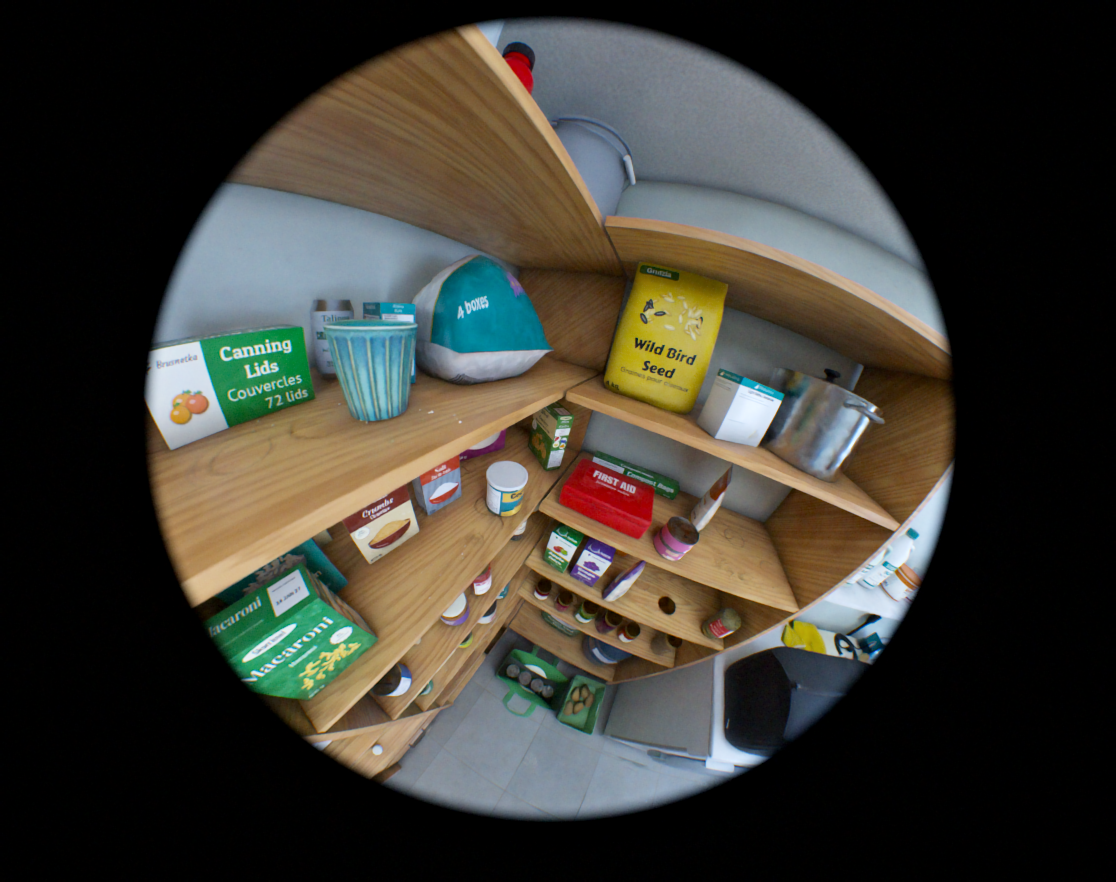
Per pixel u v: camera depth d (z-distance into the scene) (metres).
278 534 0.068
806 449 0.271
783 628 0.514
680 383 0.400
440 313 0.262
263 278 0.163
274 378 0.142
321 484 0.105
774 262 0.190
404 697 0.246
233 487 0.070
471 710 0.658
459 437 0.197
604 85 0.174
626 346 0.423
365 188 0.178
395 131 0.095
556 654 0.980
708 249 0.242
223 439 0.093
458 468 0.465
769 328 0.434
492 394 0.314
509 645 1.059
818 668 0.215
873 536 0.187
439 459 0.180
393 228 0.307
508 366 0.365
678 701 0.449
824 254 0.285
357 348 0.143
